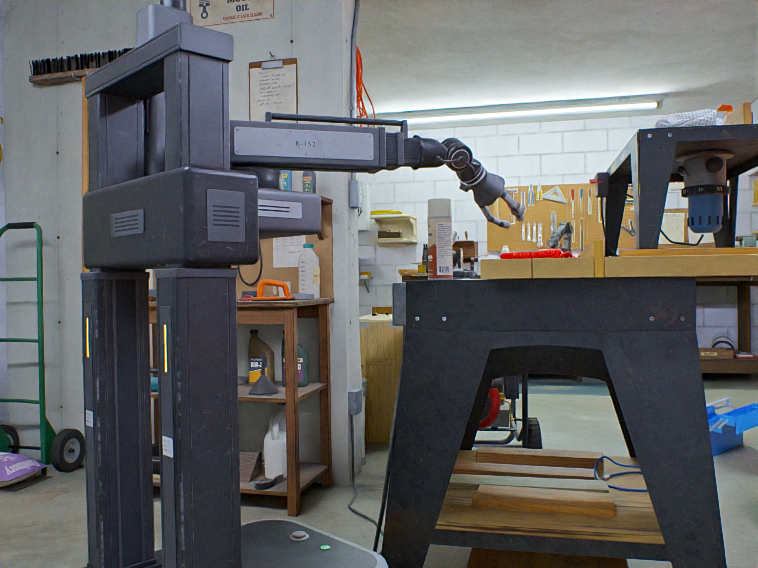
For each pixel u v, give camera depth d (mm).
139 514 1464
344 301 2922
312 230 1470
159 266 1263
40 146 3301
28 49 3316
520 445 3030
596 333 1655
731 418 3123
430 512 1712
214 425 1201
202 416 1185
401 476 1739
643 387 1617
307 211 1458
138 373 1466
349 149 1532
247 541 1633
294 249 2965
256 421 3027
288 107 2973
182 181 1156
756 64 4683
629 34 4098
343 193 2920
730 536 2248
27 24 3318
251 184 1235
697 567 1549
